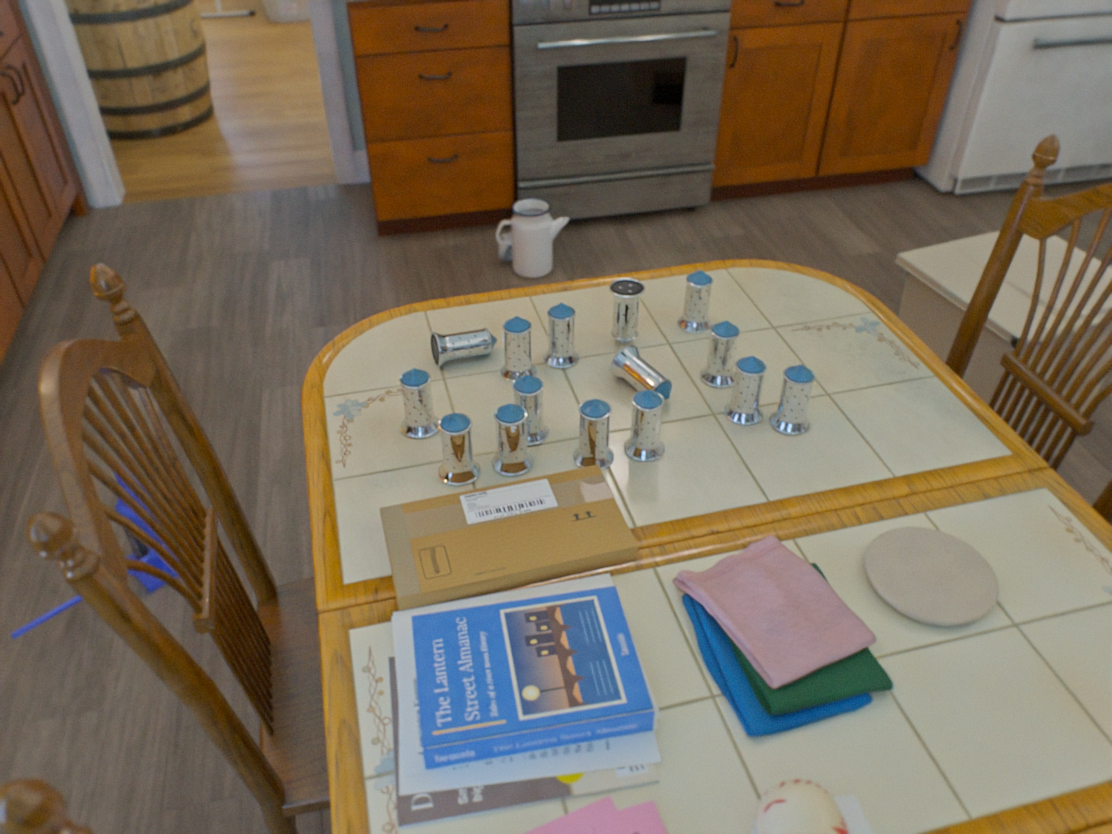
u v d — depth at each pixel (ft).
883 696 3.409
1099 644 3.586
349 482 4.337
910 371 5.003
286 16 18.672
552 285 5.736
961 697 3.403
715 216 11.877
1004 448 4.499
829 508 4.186
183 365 9.357
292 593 5.093
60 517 2.739
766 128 11.388
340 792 3.127
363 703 3.399
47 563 7.262
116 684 6.380
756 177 11.762
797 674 3.360
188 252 11.214
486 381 4.956
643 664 3.526
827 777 3.159
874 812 3.061
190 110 14.127
